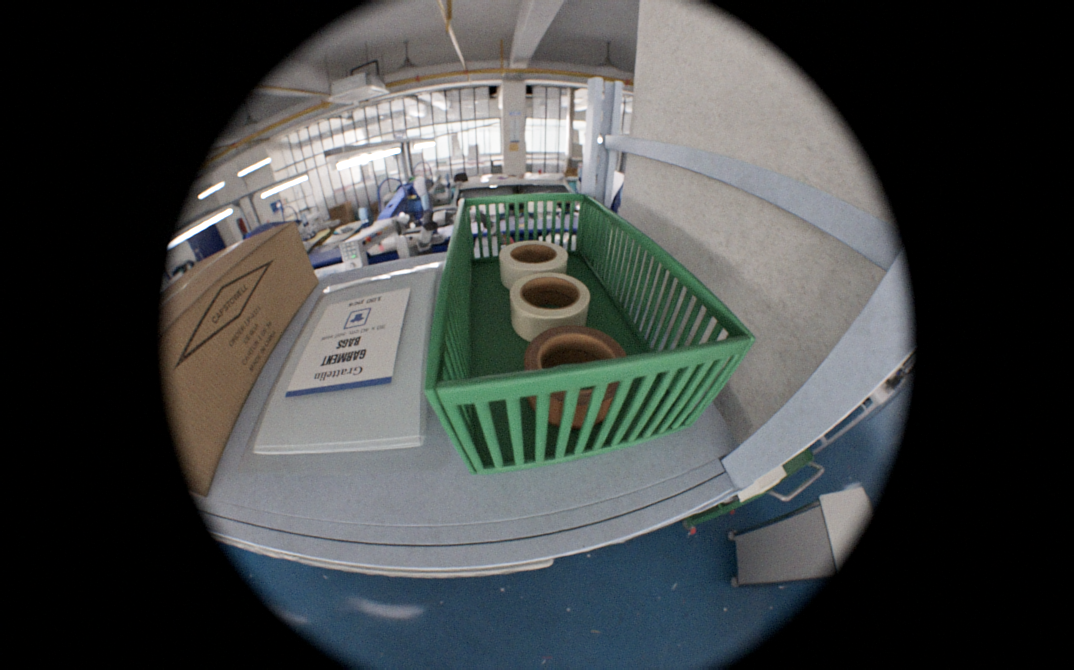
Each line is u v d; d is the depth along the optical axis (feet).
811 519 2.239
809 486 4.499
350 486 0.663
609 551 4.338
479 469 0.710
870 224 0.269
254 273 0.940
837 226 0.355
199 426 0.517
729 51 0.512
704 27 0.540
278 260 1.148
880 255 0.263
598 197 1.820
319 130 14.418
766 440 0.558
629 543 4.429
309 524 0.535
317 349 1.020
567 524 0.641
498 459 0.676
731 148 0.745
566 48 11.426
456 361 0.724
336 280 1.660
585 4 5.830
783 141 0.506
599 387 0.519
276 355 1.073
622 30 7.833
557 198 1.498
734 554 3.797
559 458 0.750
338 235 10.336
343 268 6.551
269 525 0.485
